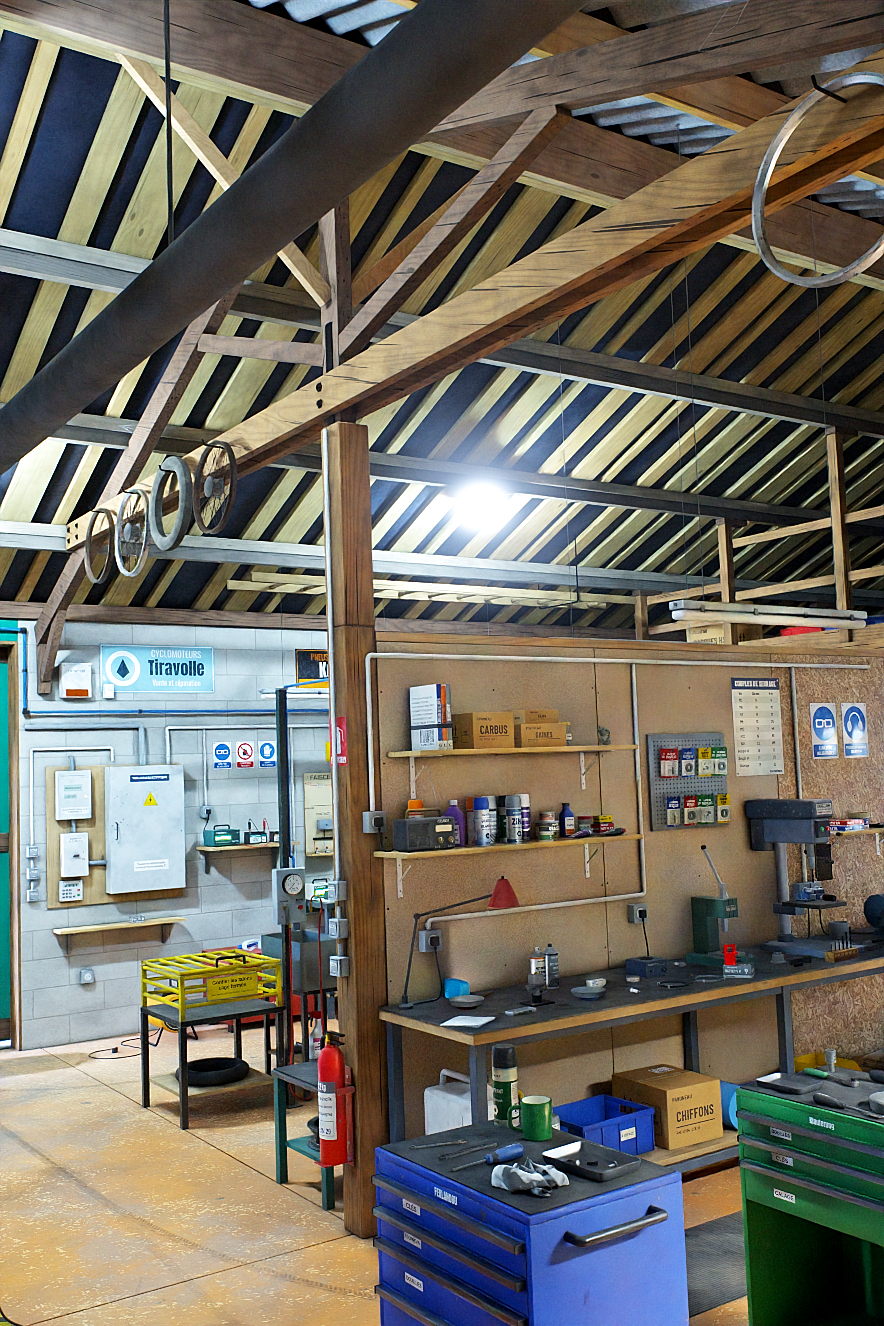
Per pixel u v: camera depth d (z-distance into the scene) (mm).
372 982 4947
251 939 9462
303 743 9862
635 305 7558
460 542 9612
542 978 4899
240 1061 6891
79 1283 4507
